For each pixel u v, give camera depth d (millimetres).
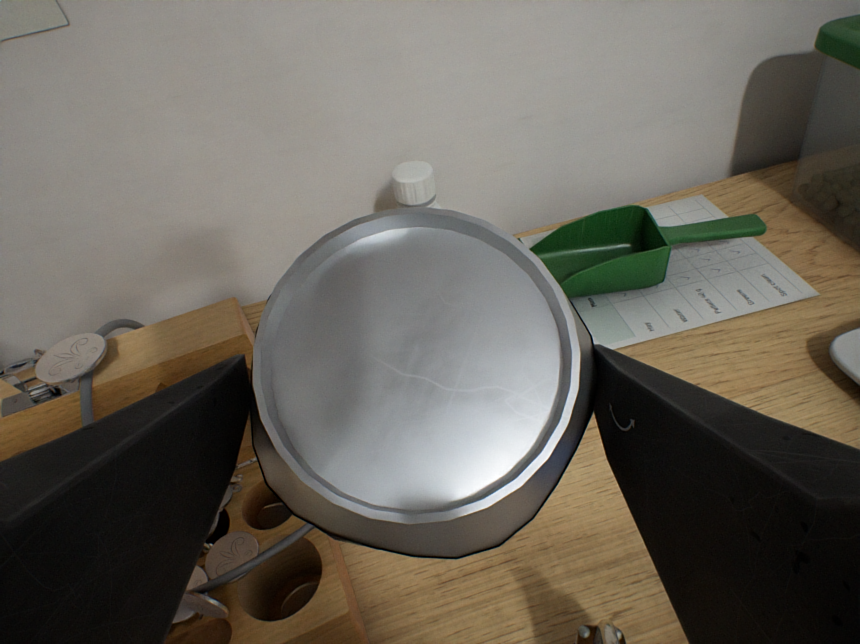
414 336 101
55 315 471
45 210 415
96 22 351
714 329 406
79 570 66
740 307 417
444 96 439
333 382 99
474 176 491
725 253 462
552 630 279
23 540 58
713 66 484
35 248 431
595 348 109
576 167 513
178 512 86
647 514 91
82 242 437
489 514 90
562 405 94
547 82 454
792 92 523
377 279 105
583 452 348
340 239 106
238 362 107
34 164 393
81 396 223
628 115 493
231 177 435
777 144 558
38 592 61
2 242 421
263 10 370
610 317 425
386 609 296
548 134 484
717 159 550
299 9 375
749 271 443
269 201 456
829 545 55
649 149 521
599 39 442
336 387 99
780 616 63
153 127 398
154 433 80
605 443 104
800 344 387
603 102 478
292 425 97
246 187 444
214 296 500
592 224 461
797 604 60
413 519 88
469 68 430
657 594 286
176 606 87
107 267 456
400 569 310
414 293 104
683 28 455
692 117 511
